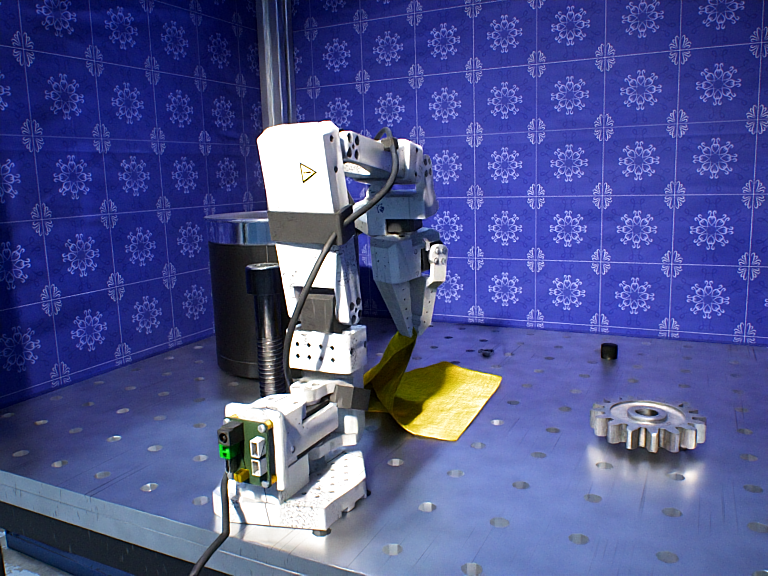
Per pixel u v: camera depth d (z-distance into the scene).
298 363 0.473
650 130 0.804
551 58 0.842
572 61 0.831
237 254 0.696
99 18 0.732
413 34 0.920
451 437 0.544
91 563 1.663
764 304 0.778
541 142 0.865
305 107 1.018
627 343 0.824
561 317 0.892
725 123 0.766
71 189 0.711
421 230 0.602
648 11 0.783
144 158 0.803
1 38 0.630
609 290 0.857
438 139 0.929
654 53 0.787
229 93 0.940
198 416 0.614
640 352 0.782
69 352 0.718
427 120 0.932
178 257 0.863
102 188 0.748
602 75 0.818
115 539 0.473
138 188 0.796
